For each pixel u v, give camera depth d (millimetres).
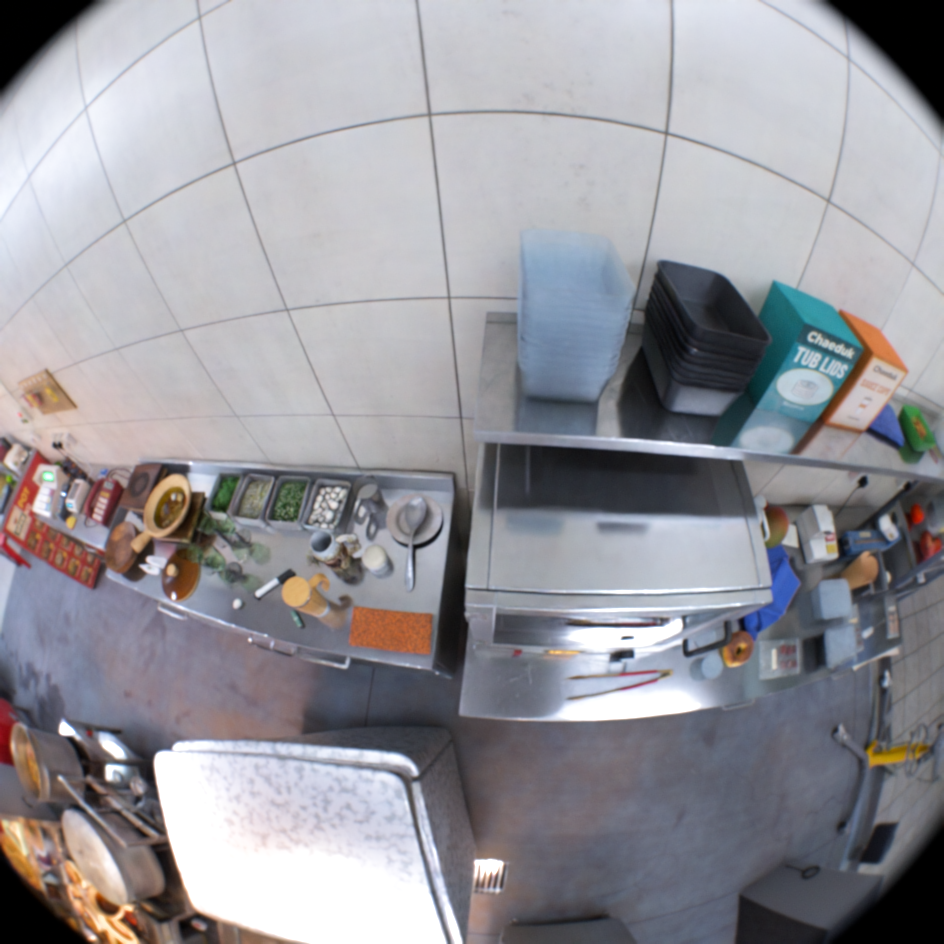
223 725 1406
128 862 386
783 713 1189
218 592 928
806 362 354
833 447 403
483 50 240
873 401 353
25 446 1334
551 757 1317
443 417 842
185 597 912
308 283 566
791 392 404
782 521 833
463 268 531
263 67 233
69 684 1372
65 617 1664
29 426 1094
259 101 281
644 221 413
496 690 789
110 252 447
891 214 186
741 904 512
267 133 330
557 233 460
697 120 258
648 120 283
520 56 243
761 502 739
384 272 547
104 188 319
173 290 558
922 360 357
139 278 519
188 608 900
